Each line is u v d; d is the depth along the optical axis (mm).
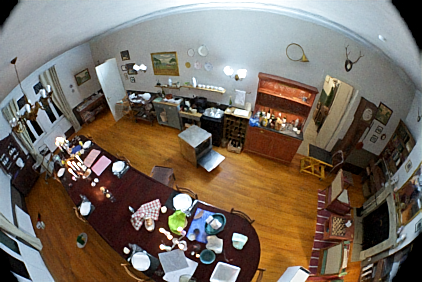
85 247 1825
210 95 3590
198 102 3475
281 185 2928
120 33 3209
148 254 1455
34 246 1014
